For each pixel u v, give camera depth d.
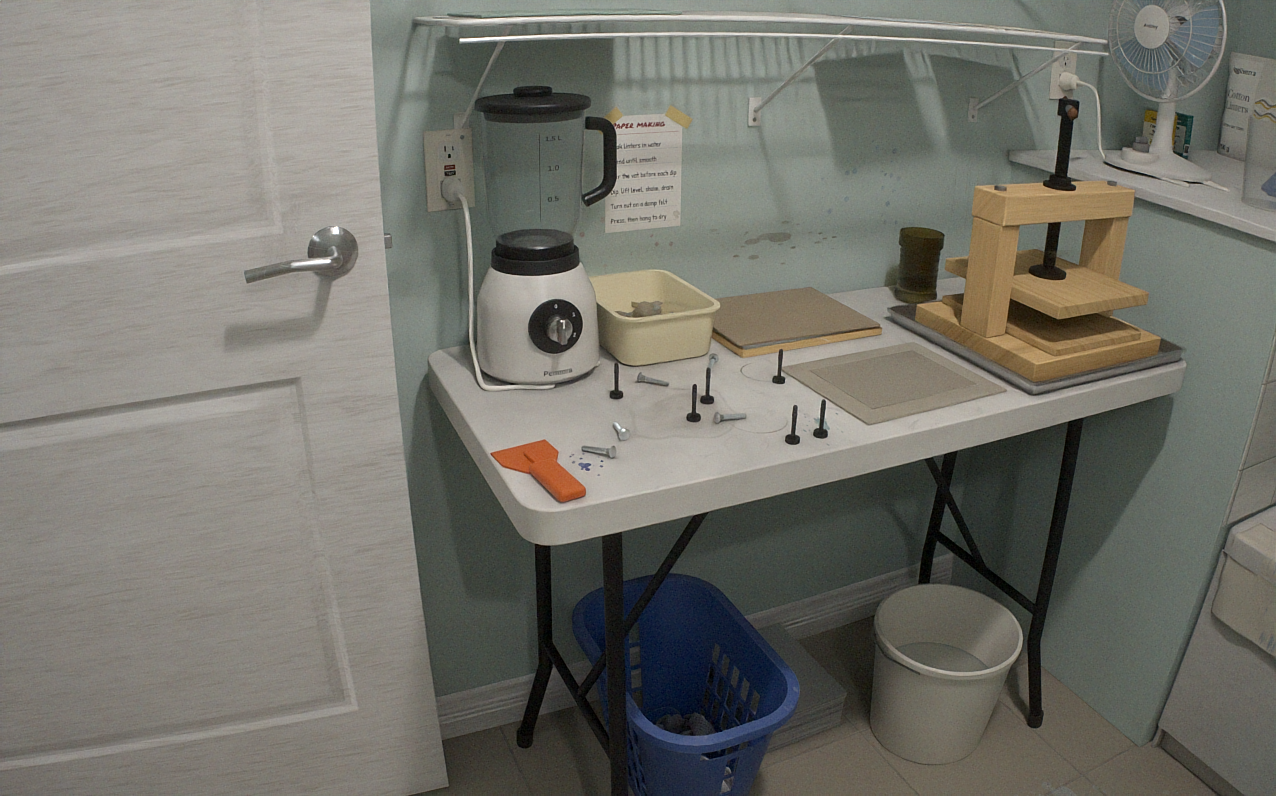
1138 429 1.538
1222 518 1.389
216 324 1.128
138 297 1.077
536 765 1.632
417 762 1.517
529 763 1.637
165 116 1.010
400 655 1.420
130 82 0.979
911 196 1.649
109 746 1.301
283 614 1.321
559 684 1.746
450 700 1.664
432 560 1.545
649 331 1.304
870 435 1.133
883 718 1.639
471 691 1.678
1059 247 1.645
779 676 1.428
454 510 1.526
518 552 1.607
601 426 1.156
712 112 1.435
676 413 1.190
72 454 1.117
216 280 1.107
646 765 1.411
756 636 1.505
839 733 1.698
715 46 1.393
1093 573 1.682
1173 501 1.483
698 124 1.434
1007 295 1.331
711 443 1.115
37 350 1.050
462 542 1.555
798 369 1.311
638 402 1.219
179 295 1.096
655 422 1.166
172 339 1.113
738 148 1.477
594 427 1.153
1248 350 1.301
